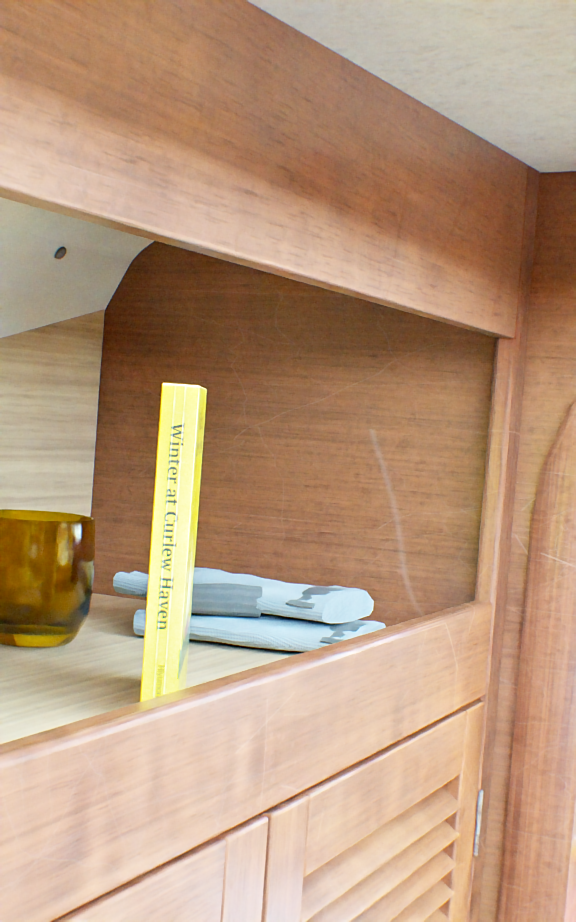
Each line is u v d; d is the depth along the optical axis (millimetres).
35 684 790
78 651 905
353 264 715
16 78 447
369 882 833
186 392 707
